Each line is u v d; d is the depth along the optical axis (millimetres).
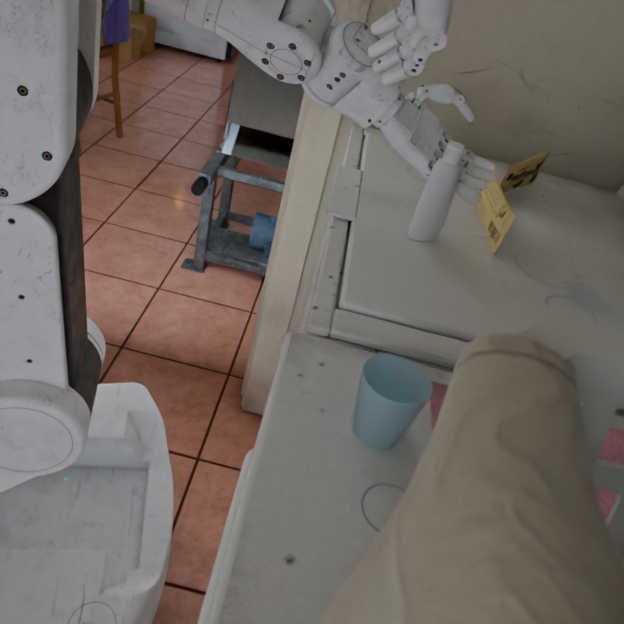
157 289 2131
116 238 2335
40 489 1080
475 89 1187
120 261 2217
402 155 814
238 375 1863
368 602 177
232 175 2048
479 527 157
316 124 1252
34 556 903
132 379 1754
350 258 742
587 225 998
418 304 689
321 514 441
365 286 696
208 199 2106
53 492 1080
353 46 733
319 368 571
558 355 230
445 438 194
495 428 186
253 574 392
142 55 4318
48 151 561
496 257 829
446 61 1166
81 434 793
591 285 822
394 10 533
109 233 2353
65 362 764
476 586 146
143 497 1111
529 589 140
